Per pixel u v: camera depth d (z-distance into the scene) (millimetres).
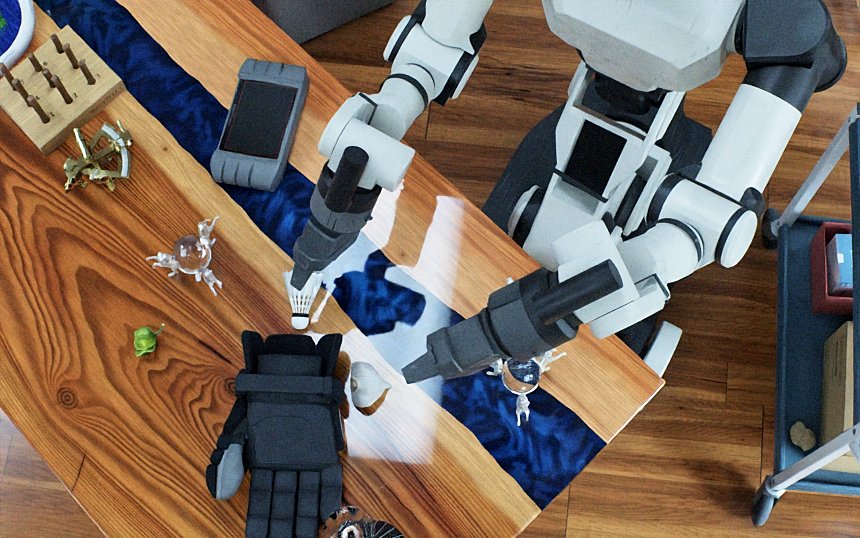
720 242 1341
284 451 1588
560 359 1690
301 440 1589
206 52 1897
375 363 1694
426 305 1725
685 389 2444
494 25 2786
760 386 2442
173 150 1831
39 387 1691
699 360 2467
